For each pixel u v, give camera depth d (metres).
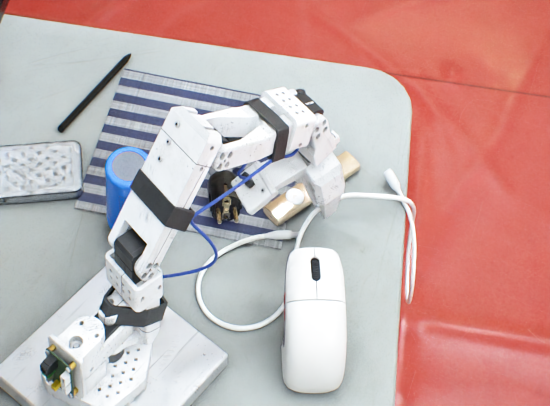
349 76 1.565
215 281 1.350
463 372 2.214
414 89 2.661
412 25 2.790
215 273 1.357
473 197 2.477
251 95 1.531
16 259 1.354
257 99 1.227
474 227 2.428
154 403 1.229
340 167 1.298
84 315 1.290
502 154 2.556
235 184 1.286
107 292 1.204
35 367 1.248
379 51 2.730
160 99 1.517
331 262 1.259
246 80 1.550
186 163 1.133
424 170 2.515
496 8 2.842
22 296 1.323
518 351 2.250
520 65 2.727
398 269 1.376
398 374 2.203
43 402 1.223
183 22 2.751
